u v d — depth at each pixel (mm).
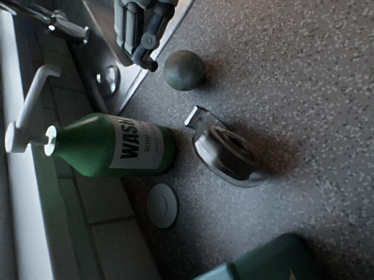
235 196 253
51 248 223
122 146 254
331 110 203
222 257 255
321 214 198
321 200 200
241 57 270
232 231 251
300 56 226
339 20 207
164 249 312
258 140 244
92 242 285
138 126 283
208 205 275
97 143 239
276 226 222
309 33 223
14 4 443
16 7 445
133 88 398
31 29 575
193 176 295
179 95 329
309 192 207
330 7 213
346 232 185
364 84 190
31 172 279
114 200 349
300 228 208
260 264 145
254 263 143
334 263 188
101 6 660
